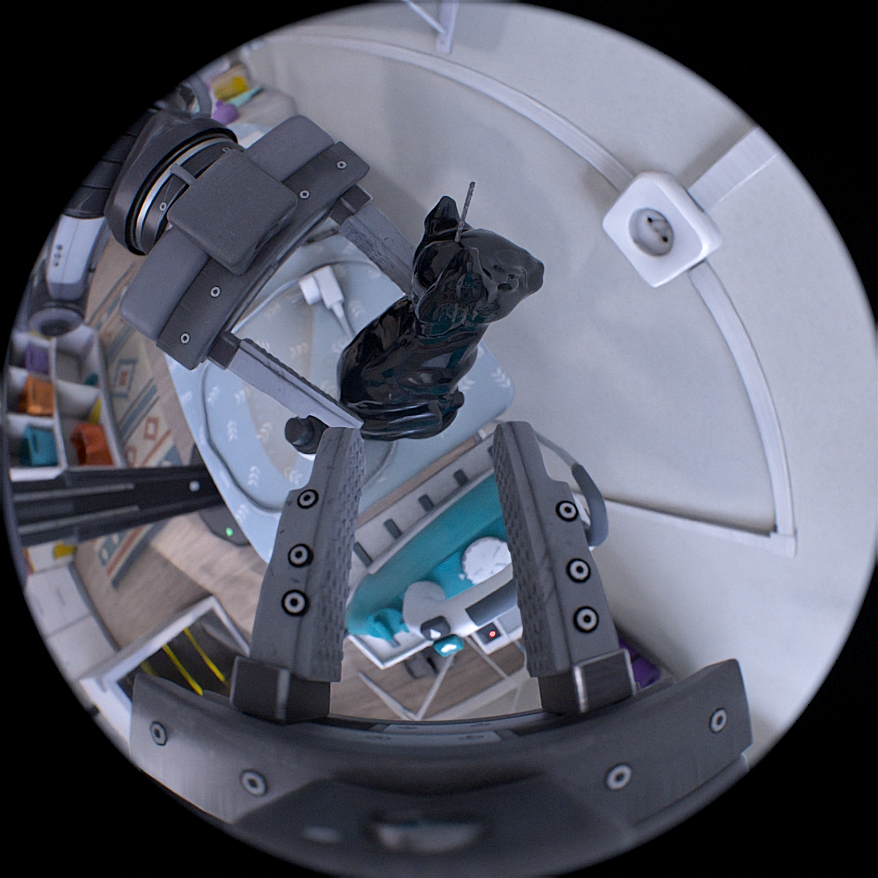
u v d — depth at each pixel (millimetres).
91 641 668
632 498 466
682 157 89
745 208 77
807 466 120
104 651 734
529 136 177
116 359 1043
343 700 1142
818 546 112
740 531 225
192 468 744
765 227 73
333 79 235
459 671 1213
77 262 76
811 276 59
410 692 1183
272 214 61
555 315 374
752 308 123
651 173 106
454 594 258
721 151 60
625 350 297
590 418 458
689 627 443
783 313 98
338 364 142
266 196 57
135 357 1068
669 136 83
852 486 69
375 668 1172
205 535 1110
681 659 542
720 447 228
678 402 262
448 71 137
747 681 244
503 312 98
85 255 79
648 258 159
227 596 1107
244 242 60
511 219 303
